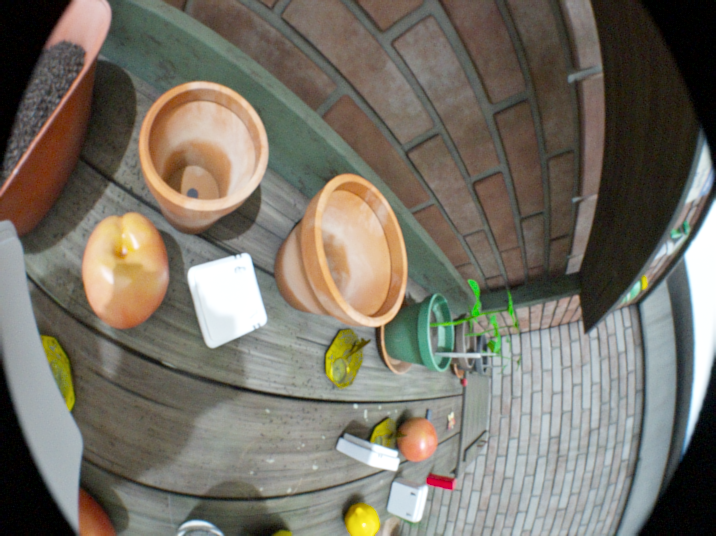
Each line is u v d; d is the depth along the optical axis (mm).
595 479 375
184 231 170
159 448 110
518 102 200
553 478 612
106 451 62
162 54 118
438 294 348
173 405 136
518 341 1166
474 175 325
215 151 180
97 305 71
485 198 351
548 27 100
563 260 446
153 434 110
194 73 151
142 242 103
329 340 295
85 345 79
